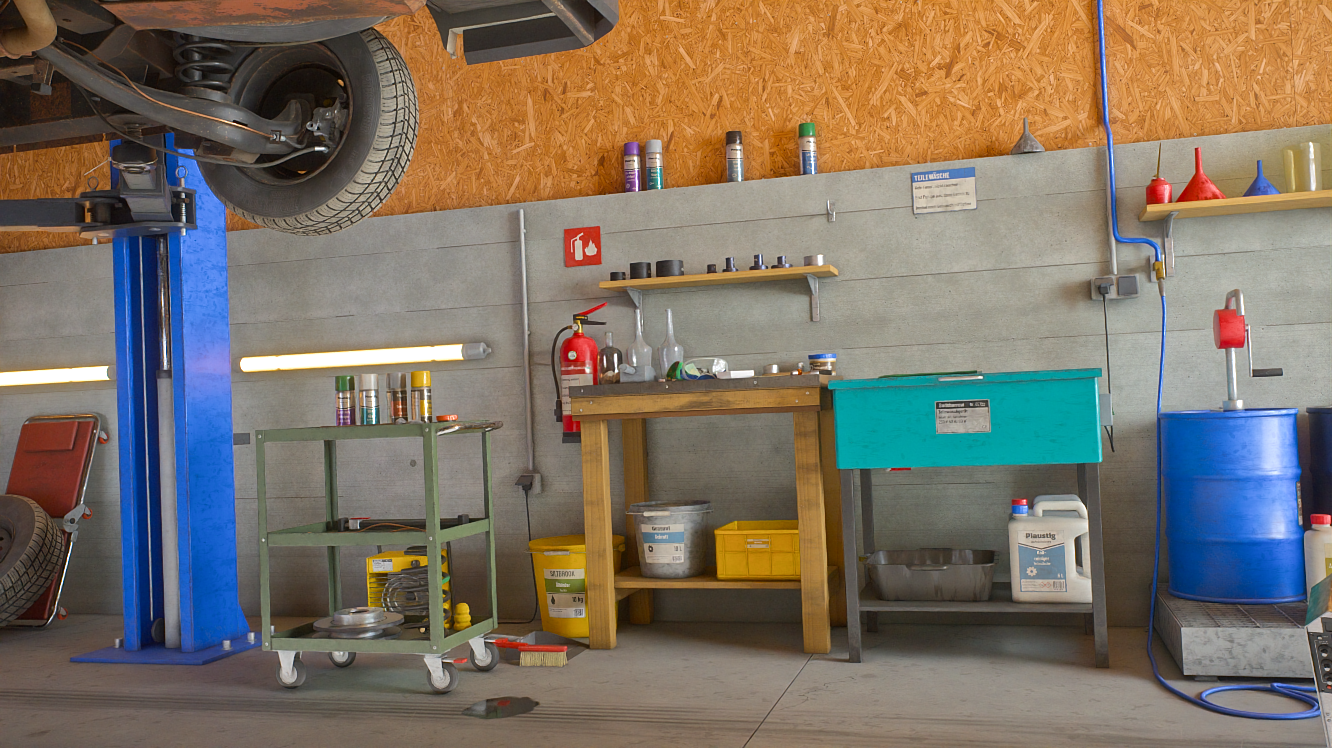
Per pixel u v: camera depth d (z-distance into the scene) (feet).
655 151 14.864
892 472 13.882
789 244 14.280
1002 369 13.540
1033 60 13.803
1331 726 6.795
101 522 17.146
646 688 11.217
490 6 10.585
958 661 11.783
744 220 14.441
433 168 16.039
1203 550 11.777
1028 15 13.827
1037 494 13.410
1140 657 11.619
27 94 11.881
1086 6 13.642
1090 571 11.369
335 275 16.087
